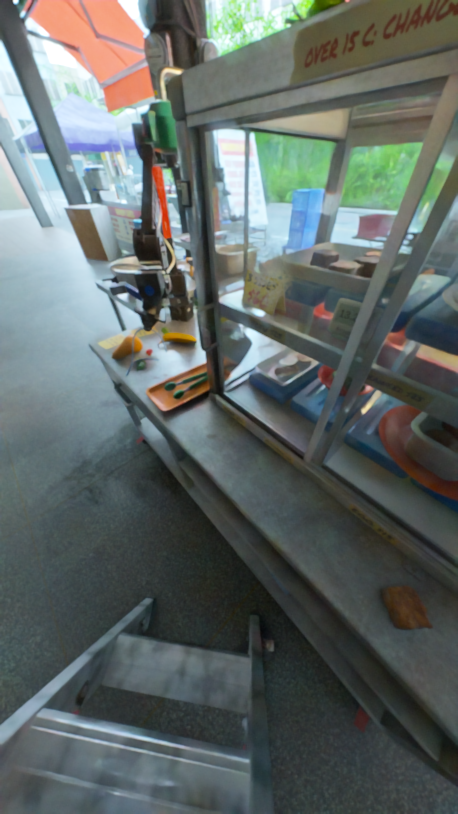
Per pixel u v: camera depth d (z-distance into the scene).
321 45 0.179
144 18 1.680
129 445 1.402
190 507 1.137
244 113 0.243
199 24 1.725
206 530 1.063
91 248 4.385
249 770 0.341
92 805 0.322
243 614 0.859
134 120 5.993
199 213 0.364
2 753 0.328
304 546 0.414
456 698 0.293
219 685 0.552
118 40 3.225
